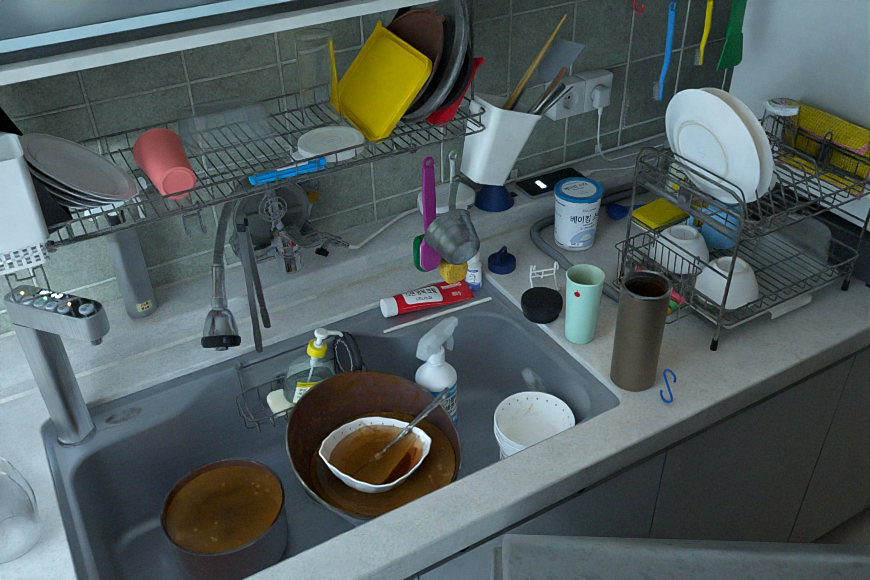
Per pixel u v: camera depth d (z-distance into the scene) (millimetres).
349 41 1475
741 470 1572
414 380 1613
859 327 1491
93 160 1238
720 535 1681
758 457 1581
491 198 1727
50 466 1270
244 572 1316
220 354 1471
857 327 1491
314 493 1284
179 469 1440
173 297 1508
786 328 1493
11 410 1365
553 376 1496
